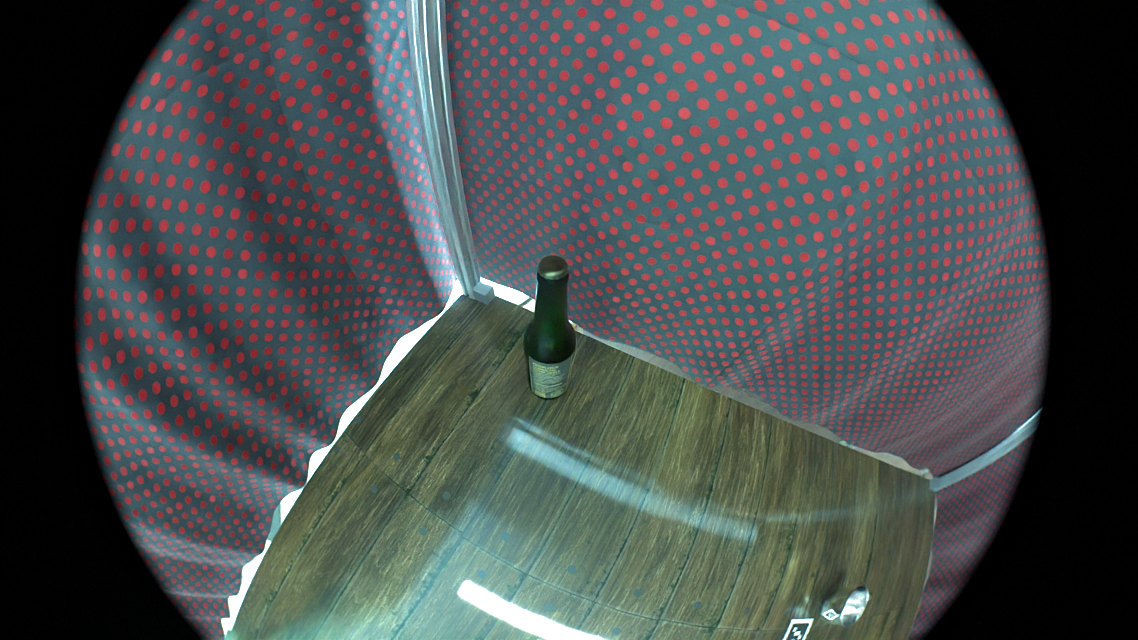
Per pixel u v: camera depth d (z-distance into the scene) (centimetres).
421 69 20.4
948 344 12.6
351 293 29.9
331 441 29.8
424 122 25.2
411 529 25.1
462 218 37.3
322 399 28.9
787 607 16.4
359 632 13.3
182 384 9.3
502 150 30.6
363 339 33.8
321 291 25.0
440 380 38.8
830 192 15.3
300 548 18.6
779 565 21.5
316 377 27.0
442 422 34.8
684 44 13.9
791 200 18.5
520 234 40.0
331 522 22.9
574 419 36.7
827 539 22.0
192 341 10.1
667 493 30.4
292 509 21.9
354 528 23.3
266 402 19.2
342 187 22.3
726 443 34.6
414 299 40.1
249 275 15.4
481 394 38.0
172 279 7.6
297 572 15.9
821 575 18.1
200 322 11.1
